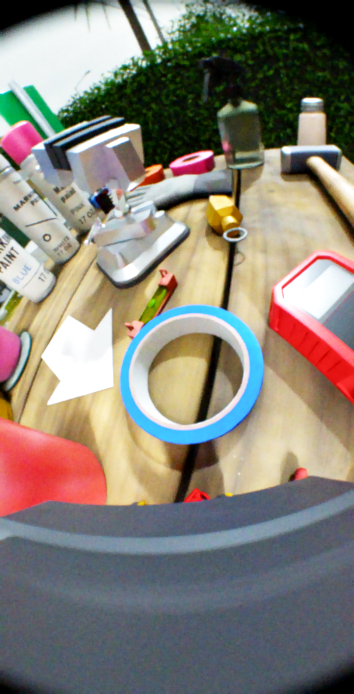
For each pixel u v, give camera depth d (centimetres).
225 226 16.0
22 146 16.8
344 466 7.9
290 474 9.1
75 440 15.6
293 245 14.9
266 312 13.6
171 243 20.3
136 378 13.5
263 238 16.6
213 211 16.6
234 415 9.6
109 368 17.1
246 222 18.5
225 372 13.1
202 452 11.6
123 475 12.8
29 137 16.3
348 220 12.5
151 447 12.9
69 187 26.5
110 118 10.1
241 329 11.3
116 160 10.7
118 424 14.7
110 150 10.0
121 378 13.3
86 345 19.6
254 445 10.6
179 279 18.4
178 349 15.3
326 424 9.3
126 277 20.1
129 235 18.2
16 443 7.6
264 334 13.0
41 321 26.7
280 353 12.1
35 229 24.8
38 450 8.7
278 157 23.8
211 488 10.4
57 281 30.4
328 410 9.5
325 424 9.3
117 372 16.7
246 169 24.8
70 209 29.6
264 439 10.5
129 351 14.0
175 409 13.4
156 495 11.4
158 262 20.4
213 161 27.9
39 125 39.4
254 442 10.6
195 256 19.0
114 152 10.0
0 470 5.7
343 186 12.0
